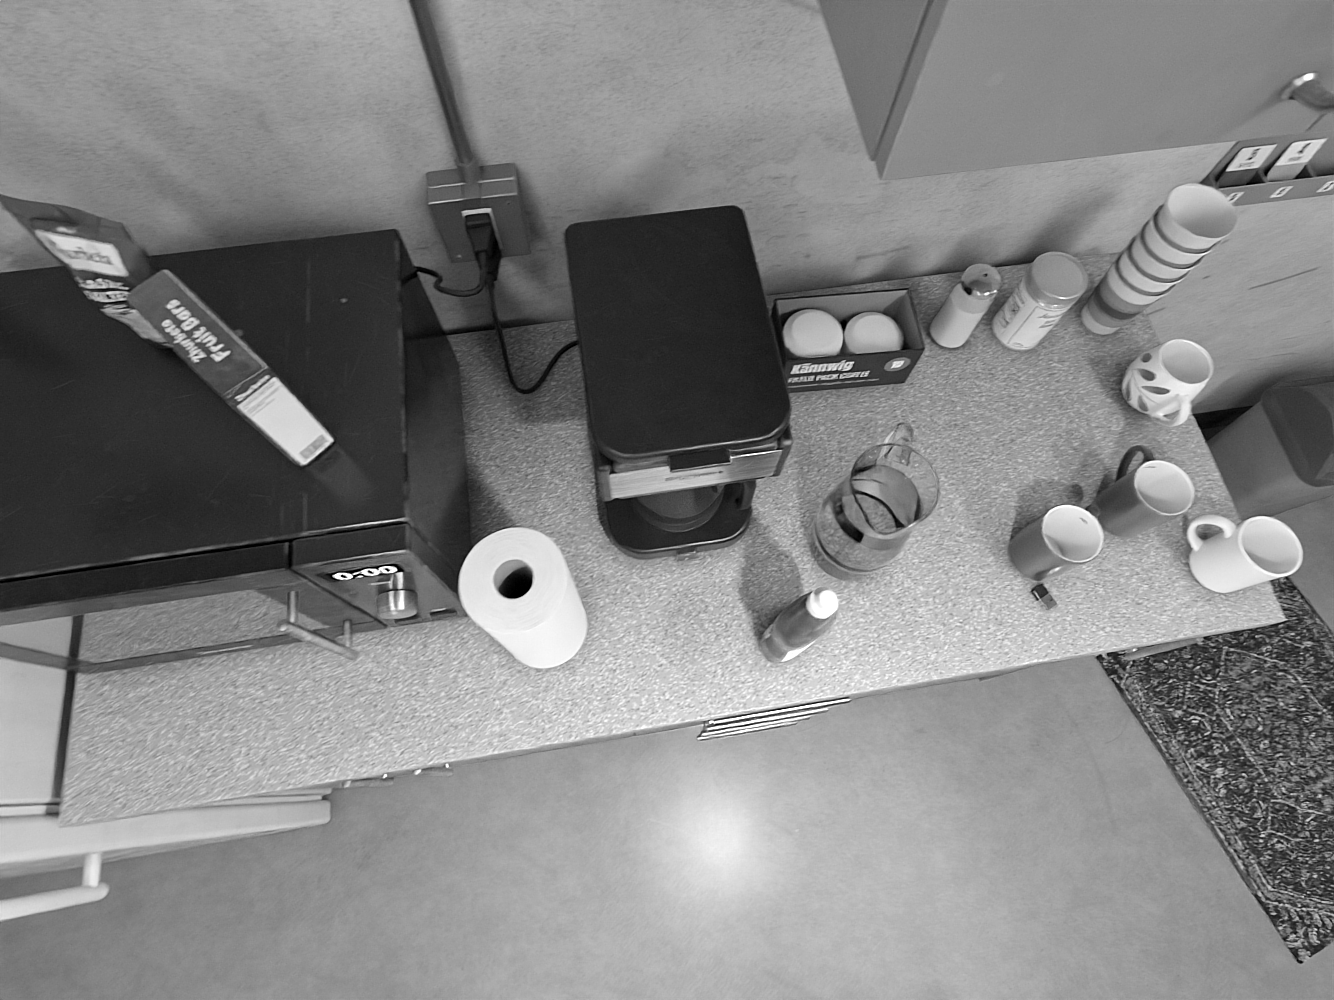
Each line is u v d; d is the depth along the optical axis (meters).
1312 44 0.455
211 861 1.658
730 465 0.728
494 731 0.900
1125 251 1.007
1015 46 0.421
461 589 0.726
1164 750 1.780
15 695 0.866
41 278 0.772
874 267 1.155
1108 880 1.685
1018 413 1.072
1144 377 1.019
